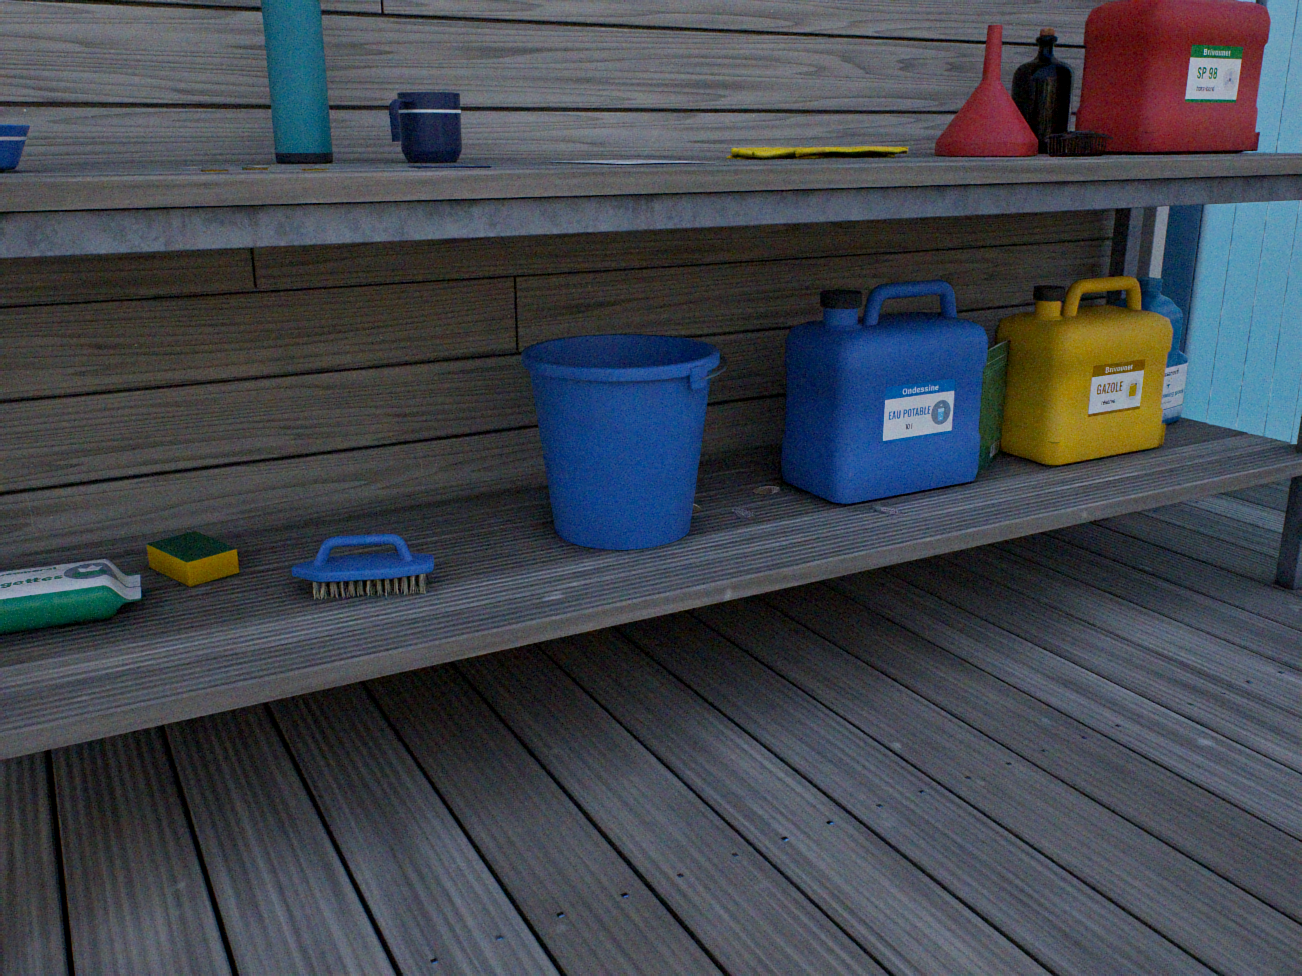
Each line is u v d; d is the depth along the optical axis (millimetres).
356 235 1196
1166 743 1637
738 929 1256
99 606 1380
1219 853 1388
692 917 1275
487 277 1849
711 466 2045
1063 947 1228
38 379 1569
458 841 1414
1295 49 2515
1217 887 1325
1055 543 2435
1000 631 2004
